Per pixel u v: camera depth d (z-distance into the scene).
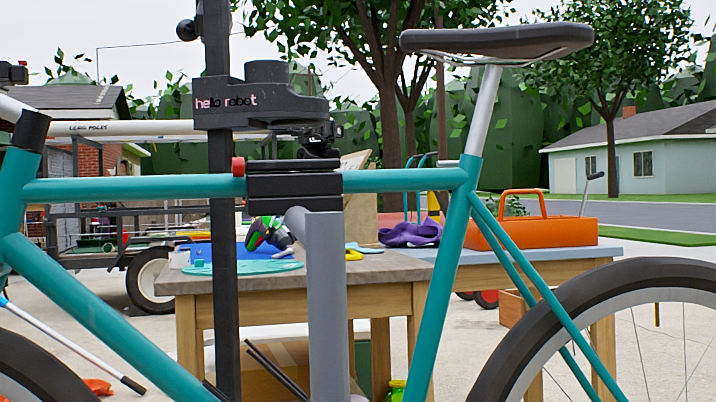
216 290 1.324
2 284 0.904
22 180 0.853
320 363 0.655
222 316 1.321
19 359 0.847
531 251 2.056
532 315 0.991
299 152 1.904
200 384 0.905
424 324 0.961
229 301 1.318
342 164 2.393
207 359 3.233
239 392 1.342
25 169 0.854
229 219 1.321
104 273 8.252
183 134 5.769
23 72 0.927
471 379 3.333
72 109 15.660
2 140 13.363
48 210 5.347
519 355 0.974
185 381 0.892
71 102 16.088
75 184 0.867
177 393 0.887
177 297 1.475
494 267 2.060
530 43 0.950
